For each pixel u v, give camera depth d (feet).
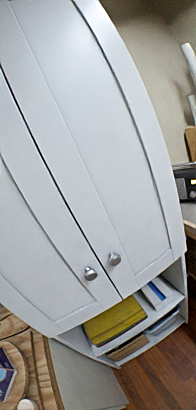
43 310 1.312
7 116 0.854
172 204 1.497
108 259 1.378
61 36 0.818
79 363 1.728
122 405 1.416
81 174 1.118
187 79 2.525
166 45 2.184
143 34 1.989
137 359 2.565
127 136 1.196
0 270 1.086
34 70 0.825
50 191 1.071
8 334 1.567
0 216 1.008
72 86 0.964
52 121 0.963
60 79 0.923
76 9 0.760
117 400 1.468
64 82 0.938
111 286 1.480
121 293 1.561
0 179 0.957
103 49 0.926
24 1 0.596
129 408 1.508
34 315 1.262
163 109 2.490
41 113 0.925
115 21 1.772
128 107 1.134
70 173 1.090
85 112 1.044
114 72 1.008
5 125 0.865
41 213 1.083
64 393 0.938
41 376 0.983
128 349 2.391
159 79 2.323
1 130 0.863
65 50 0.866
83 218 1.202
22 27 0.696
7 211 1.020
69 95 0.976
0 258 1.068
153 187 1.395
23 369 0.975
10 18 0.615
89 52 0.924
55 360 1.352
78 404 0.895
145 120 1.188
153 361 2.381
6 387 0.732
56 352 1.510
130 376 2.229
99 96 1.046
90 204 1.195
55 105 0.941
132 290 1.610
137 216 1.406
